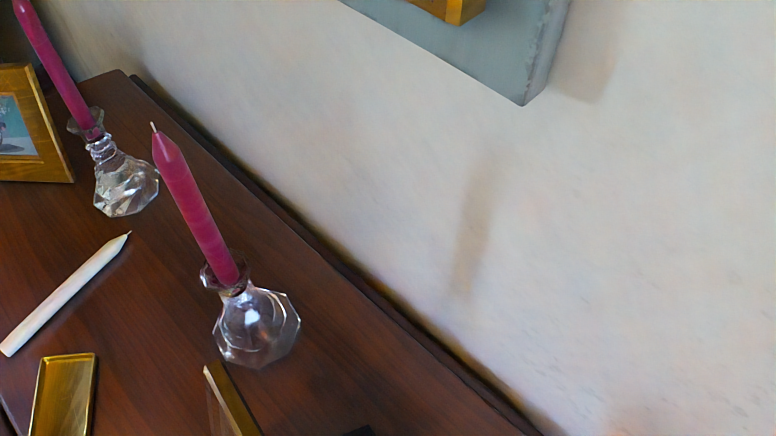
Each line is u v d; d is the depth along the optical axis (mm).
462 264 495
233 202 721
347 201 603
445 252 505
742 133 219
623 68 247
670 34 217
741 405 324
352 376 583
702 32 206
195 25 610
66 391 557
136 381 572
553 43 251
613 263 339
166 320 617
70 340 597
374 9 308
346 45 408
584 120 285
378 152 479
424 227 505
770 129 208
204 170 754
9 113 664
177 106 901
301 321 621
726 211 250
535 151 330
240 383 575
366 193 552
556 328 443
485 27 256
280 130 617
